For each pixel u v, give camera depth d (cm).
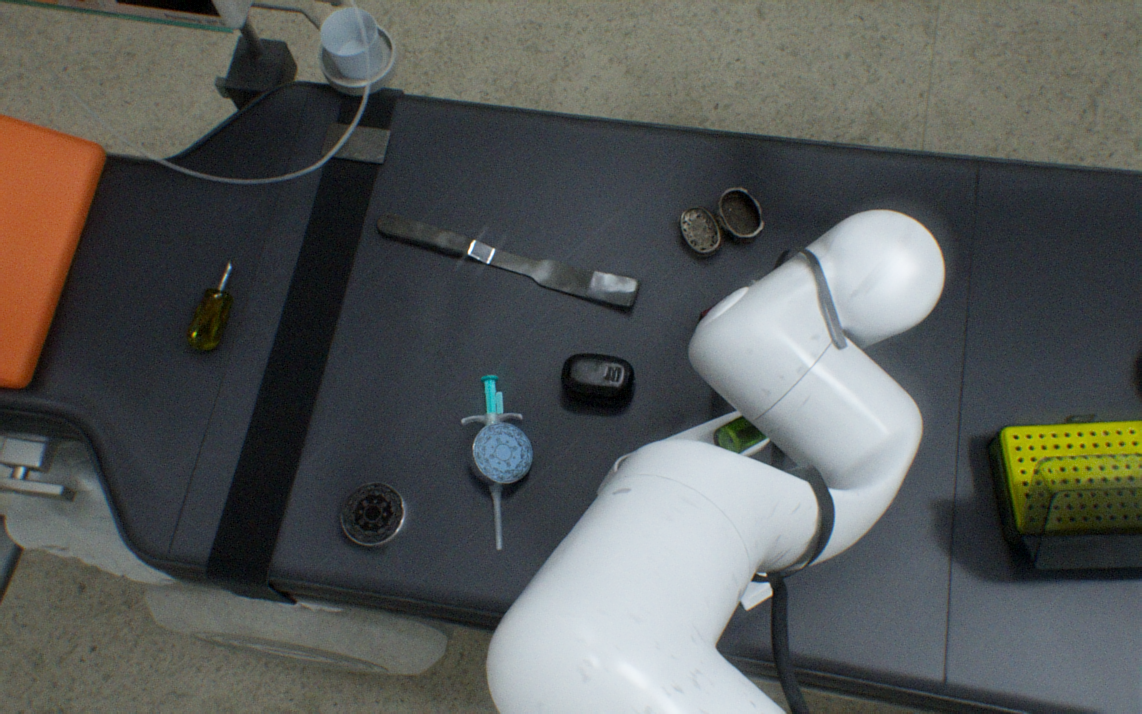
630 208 106.0
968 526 93.7
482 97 215.9
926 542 93.4
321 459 99.5
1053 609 91.1
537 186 107.5
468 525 96.4
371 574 95.7
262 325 104.4
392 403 100.8
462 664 179.4
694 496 55.8
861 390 68.1
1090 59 209.4
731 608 55.5
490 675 50.9
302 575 96.4
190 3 95.1
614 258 104.3
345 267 105.7
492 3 223.2
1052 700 89.0
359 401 101.1
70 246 106.7
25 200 106.1
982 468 95.3
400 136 110.5
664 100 213.0
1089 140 203.9
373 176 108.9
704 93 212.9
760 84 212.7
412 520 96.9
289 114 112.2
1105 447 91.4
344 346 103.1
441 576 95.2
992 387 97.6
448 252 105.3
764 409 69.1
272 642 144.1
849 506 62.0
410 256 105.8
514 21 221.4
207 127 217.5
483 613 94.3
